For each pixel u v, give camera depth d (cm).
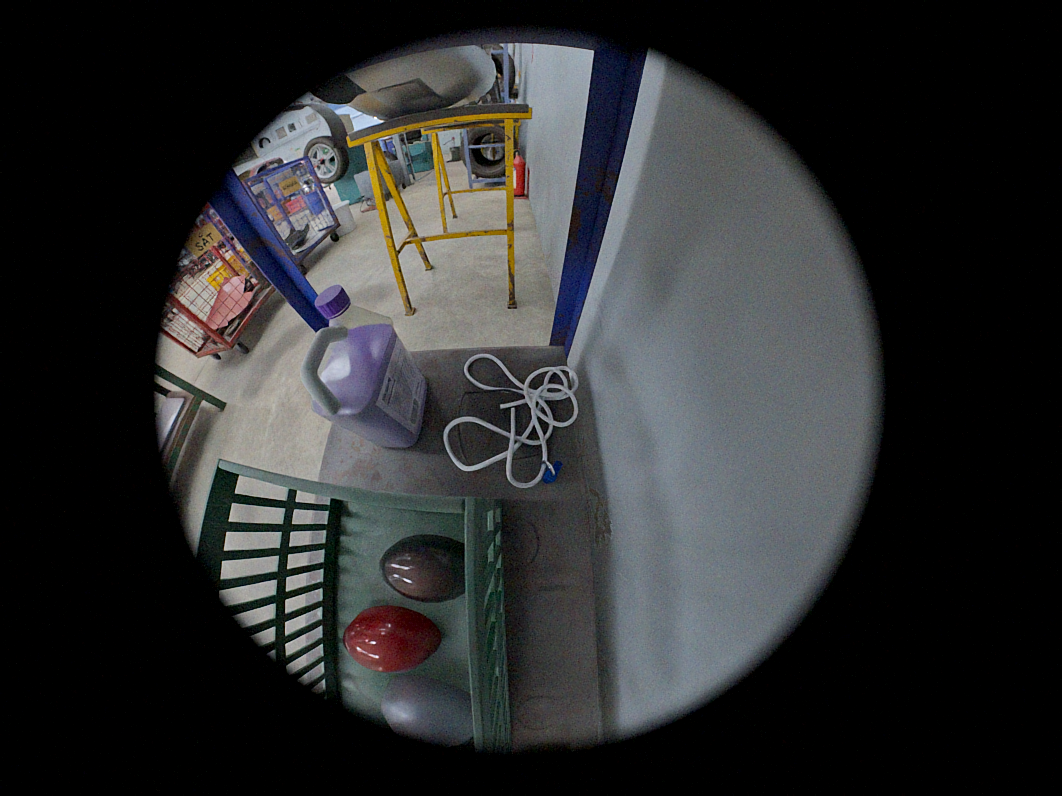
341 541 31.3
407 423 38.3
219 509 12.2
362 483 38.1
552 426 44.4
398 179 209.6
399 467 40.3
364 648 17.7
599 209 25.9
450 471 40.4
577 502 37.8
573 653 23.8
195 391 47.2
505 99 109.7
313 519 33.1
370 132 35.6
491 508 23.4
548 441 43.7
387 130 36.6
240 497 15.4
